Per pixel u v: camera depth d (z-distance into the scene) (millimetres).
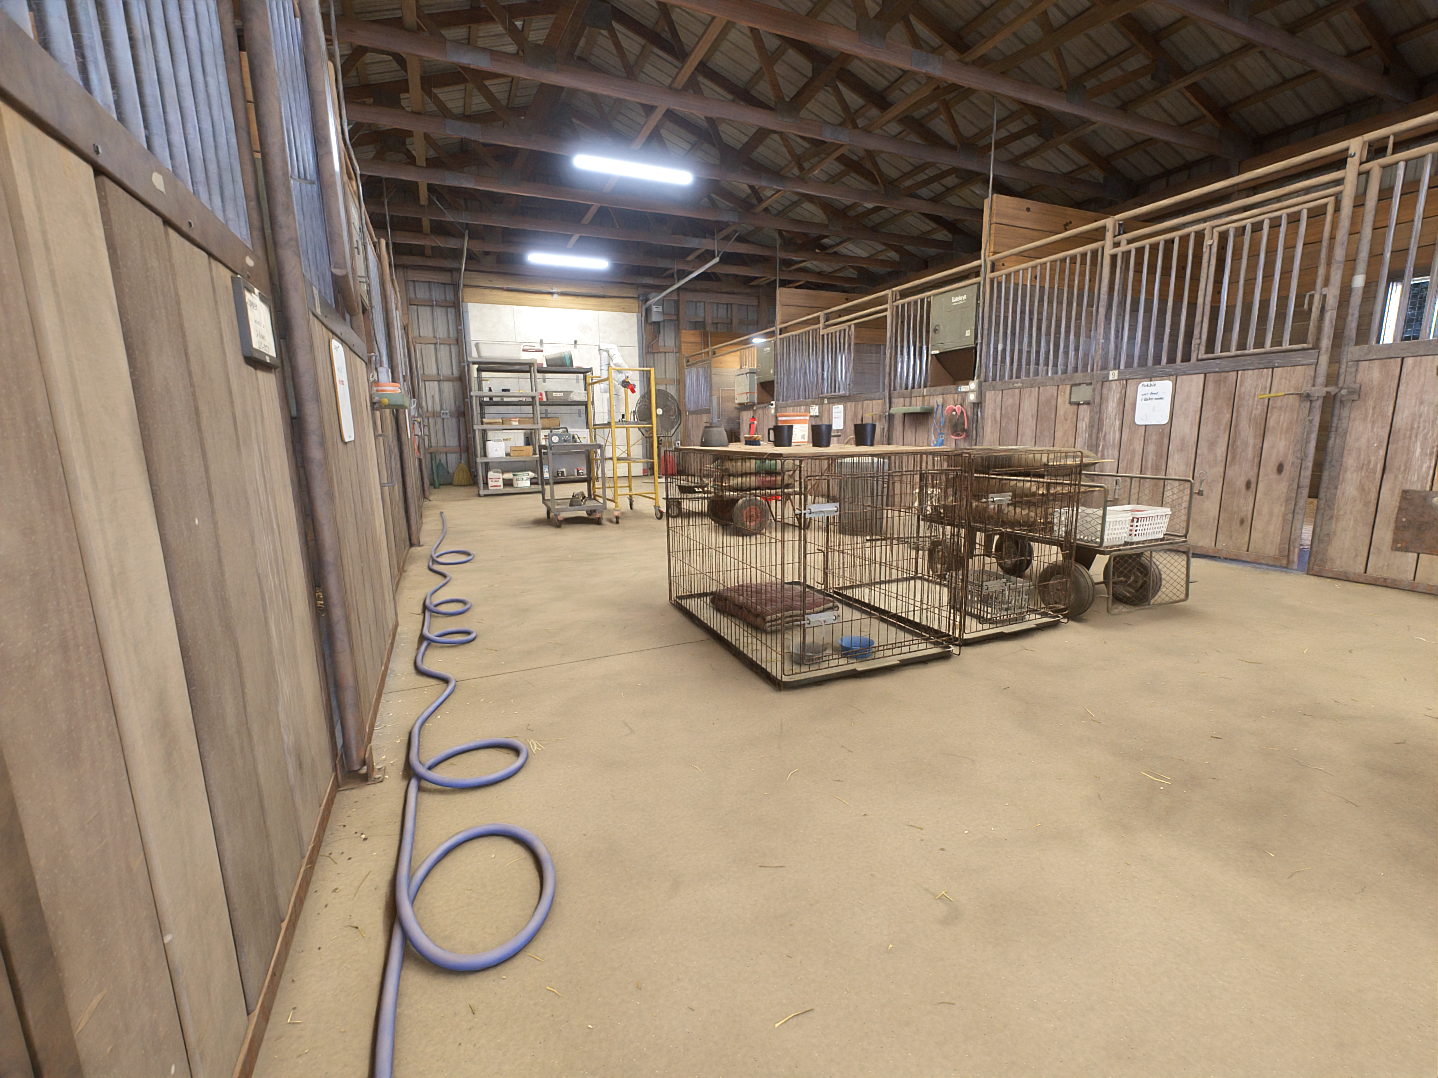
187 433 843
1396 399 3088
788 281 12849
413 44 4362
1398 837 1281
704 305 12128
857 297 8986
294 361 1374
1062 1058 847
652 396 5862
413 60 4685
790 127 5610
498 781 1546
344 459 1738
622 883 1190
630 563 4074
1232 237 3601
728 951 1030
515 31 4606
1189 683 2052
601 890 1173
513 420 8640
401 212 7547
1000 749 1656
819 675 2072
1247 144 6414
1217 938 1039
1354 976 963
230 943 827
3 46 527
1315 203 3248
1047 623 2611
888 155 8378
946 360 5901
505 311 10514
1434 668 2138
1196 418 3848
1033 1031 885
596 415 11423
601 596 3269
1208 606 2901
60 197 603
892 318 6388
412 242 8675
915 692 2020
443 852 1266
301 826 1195
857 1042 874
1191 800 1418
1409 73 5265
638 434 11808
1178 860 1225
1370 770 1526
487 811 1424
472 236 10305
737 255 12306
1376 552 3198
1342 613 2761
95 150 659
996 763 1588
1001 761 1597
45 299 564
